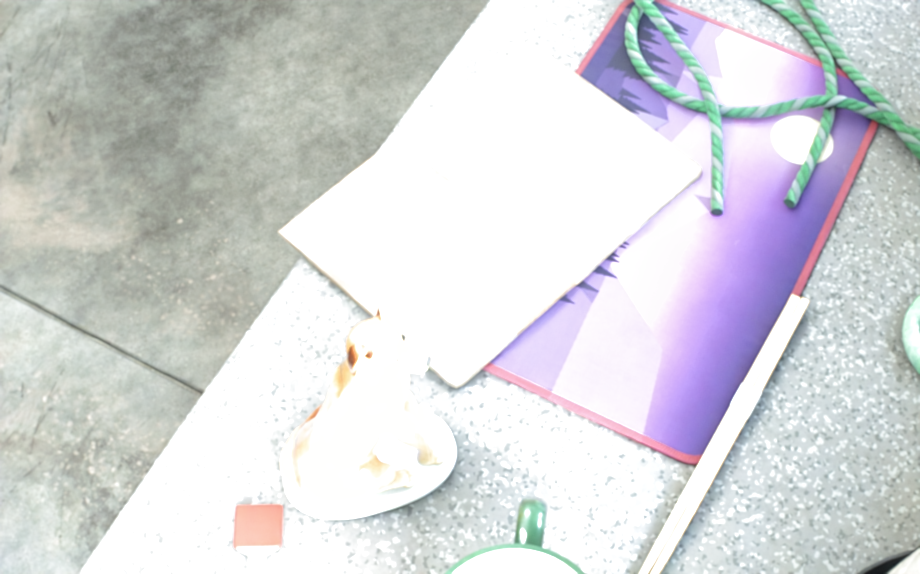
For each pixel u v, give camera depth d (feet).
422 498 2.213
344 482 2.116
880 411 2.300
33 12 6.887
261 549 2.154
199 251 6.077
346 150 6.381
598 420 2.281
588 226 2.461
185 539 2.171
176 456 2.249
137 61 6.689
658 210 2.491
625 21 2.762
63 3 6.918
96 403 5.666
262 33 6.783
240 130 6.446
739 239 2.476
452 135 2.584
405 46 6.732
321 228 2.475
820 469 2.243
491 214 2.476
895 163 2.585
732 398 2.303
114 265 6.037
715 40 2.737
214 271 6.021
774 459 2.252
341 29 6.795
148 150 6.385
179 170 6.320
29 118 6.498
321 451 2.075
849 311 2.406
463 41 2.739
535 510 1.921
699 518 2.197
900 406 2.305
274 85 6.597
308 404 2.302
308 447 2.105
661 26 2.708
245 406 2.300
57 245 6.096
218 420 2.285
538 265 2.419
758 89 2.669
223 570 2.144
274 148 6.388
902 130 2.568
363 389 1.932
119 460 5.528
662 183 2.520
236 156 6.363
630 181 2.519
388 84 6.599
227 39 6.763
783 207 2.515
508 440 2.269
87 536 5.348
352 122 6.471
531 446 2.264
